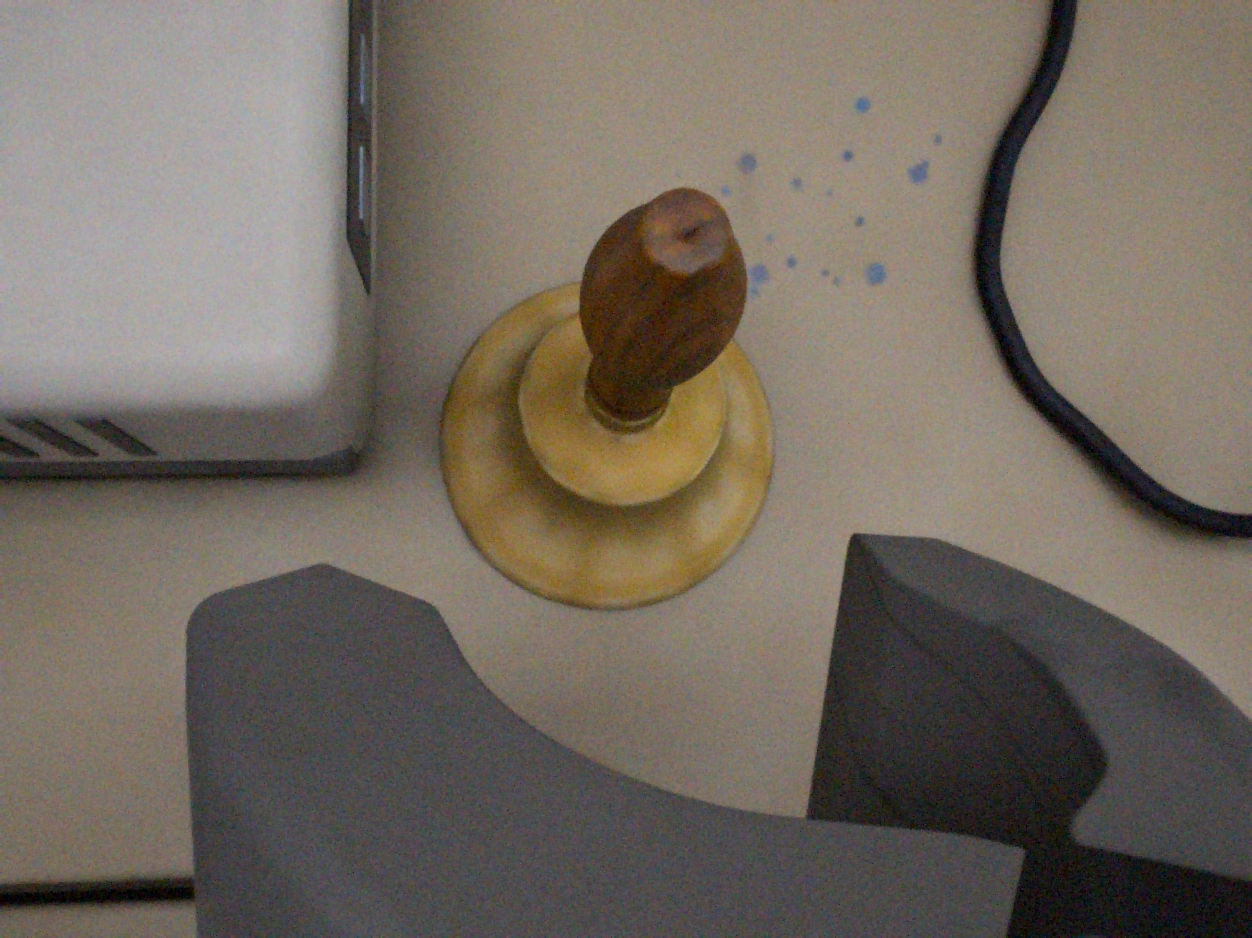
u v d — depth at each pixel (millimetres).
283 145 250
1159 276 363
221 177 247
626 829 105
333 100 259
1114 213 365
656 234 187
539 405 288
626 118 359
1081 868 102
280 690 125
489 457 322
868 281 357
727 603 340
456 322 347
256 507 335
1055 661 135
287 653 134
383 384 342
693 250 187
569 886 98
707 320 200
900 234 359
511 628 335
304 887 99
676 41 364
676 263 187
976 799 148
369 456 339
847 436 349
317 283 249
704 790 332
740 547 342
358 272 285
